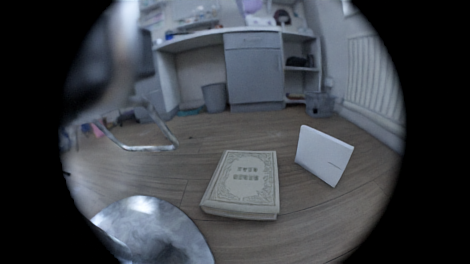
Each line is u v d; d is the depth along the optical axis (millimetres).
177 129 1016
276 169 430
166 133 333
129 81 61
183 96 1543
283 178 455
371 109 514
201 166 577
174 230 262
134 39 51
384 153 380
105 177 466
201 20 1029
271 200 314
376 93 444
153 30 1113
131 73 60
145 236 218
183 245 222
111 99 59
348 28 540
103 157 661
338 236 185
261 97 1113
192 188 454
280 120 973
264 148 661
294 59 1047
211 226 304
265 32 855
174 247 210
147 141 863
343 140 596
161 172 542
